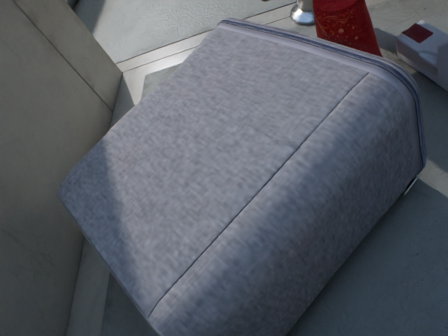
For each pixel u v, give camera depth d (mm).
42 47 483
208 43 375
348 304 321
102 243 282
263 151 267
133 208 288
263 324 261
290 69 304
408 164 307
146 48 670
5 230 376
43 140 454
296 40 320
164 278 243
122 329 391
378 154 265
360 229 299
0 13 423
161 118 336
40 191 433
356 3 362
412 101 268
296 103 281
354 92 264
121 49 703
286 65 309
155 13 729
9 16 436
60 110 493
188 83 351
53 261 427
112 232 284
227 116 301
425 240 324
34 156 435
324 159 249
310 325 324
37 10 485
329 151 250
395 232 338
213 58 357
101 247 280
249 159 268
